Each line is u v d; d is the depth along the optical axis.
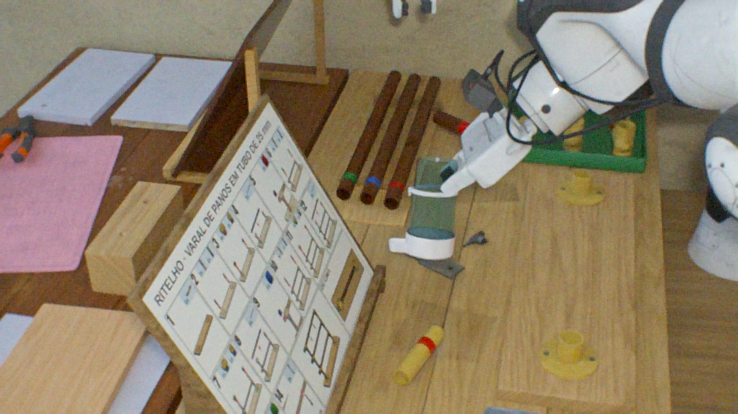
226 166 1.176
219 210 1.134
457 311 1.390
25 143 1.736
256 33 1.527
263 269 1.178
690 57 0.835
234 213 1.159
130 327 1.340
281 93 1.952
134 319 1.354
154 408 1.238
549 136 1.794
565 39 1.082
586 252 1.466
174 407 1.260
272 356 1.138
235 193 1.174
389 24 1.979
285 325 1.183
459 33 1.958
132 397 1.251
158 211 1.481
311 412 1.175
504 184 1.666
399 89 1.948
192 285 1.047
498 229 1.556
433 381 1.274
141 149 1.775
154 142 1.795
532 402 1.233
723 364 1.415
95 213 1.598
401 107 1.811
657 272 1.460
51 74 2.034
